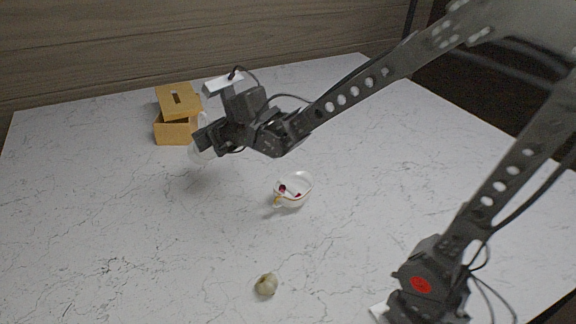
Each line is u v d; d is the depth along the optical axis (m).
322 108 0.488
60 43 1.141
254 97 0.597
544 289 0.651
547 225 0.786
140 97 1.269
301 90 1.337
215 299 0.627
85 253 0.703
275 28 1.462
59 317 0.592
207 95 0.634
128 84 1.326
